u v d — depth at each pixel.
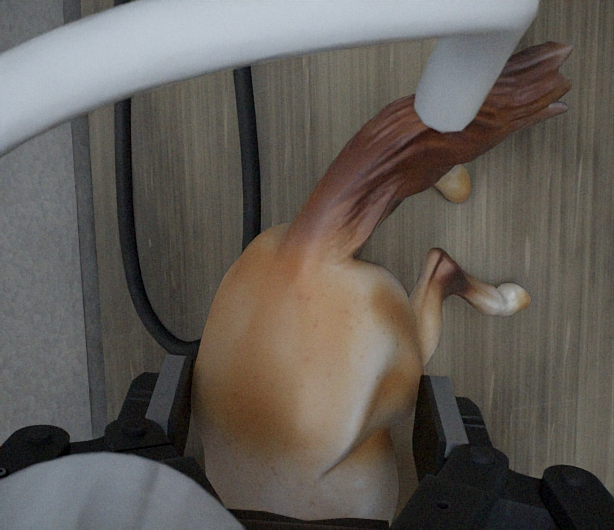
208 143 0.385
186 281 0.406
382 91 0.337
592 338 0.311
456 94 0.091
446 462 0.206
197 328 0.407
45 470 0.068
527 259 0.318
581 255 0.308
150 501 0.065
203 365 0.238
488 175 0.321
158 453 0.199
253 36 0.071
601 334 0.309
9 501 0.065
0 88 0.071
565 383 0.319
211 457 0.243
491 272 0.326
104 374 0.451
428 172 0.247
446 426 0.223
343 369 0.223
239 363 0.229
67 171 0.419
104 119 0.415
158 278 0.414
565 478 0.202
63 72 0.071
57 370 0.425
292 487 0.231
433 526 0.174
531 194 0.314
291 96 0.359
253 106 0.366
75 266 0.428
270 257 0.233
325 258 0.227
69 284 0.426
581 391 0.316
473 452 0.208
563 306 0.314
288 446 0.224
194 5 0.071
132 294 0.415
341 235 0.229
